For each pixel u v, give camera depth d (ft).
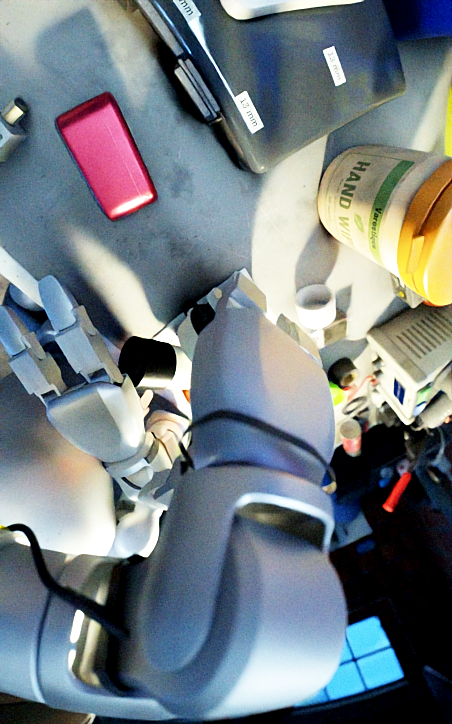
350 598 8.388
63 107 0.495
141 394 1.031
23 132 0.488
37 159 0.562
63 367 1.251
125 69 0.477
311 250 1.045
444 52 0.520
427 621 6.495
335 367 1.655
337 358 1.653
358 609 7.983
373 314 1.452
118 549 0.950
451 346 1.210
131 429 0.706
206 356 0.350
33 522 0.693
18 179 0.576
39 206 0.651
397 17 0.411
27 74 0.401
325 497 0.241
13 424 0.836
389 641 6.874
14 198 0.606
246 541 0.184
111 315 0.996
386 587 8.016
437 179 0.452
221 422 0.287
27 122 0.485
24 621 0.165
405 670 5.708
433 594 6.990
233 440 0.269
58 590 0.197
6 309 0.564
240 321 0.375
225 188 0.789
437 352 1.239
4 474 0.695
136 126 0.592
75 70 0.439
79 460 0.953
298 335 0.572
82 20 0.353
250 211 0.867
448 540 4.822
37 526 0.697
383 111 0.686
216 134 0.664
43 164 0.577
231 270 1.015
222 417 0.259
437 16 0.318
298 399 0.346
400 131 0.746
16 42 0.332
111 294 0.935
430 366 1.224
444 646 5.605
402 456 3.957
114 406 0.660
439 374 1.243
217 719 6.823
